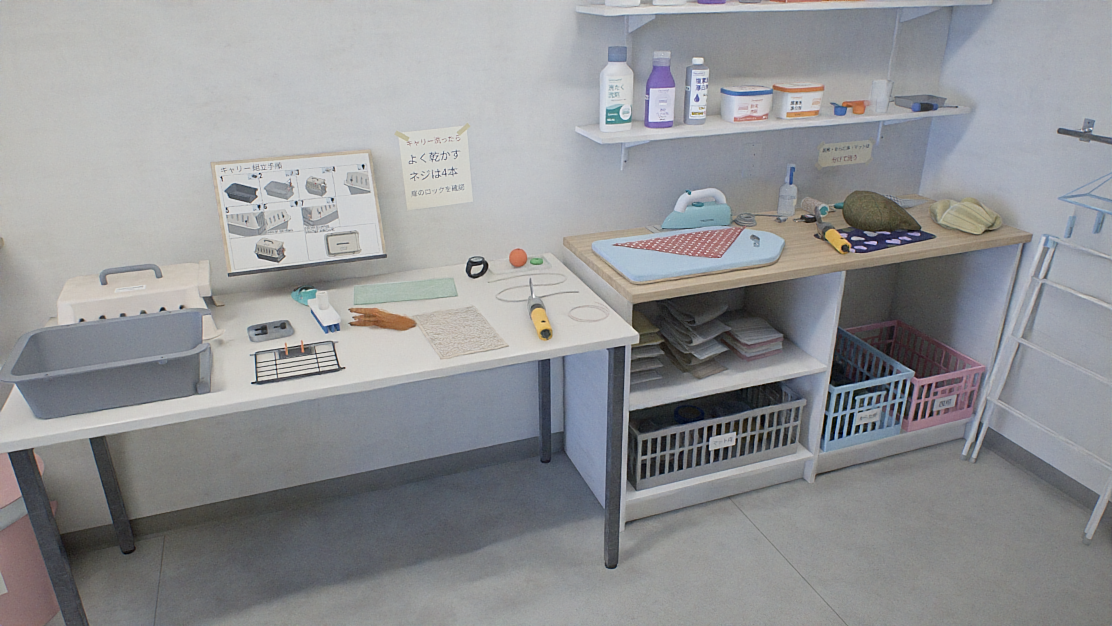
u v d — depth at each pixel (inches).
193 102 85.06
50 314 88.07
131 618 89.45
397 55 90.48
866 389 125.17
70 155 82.94
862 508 106.75
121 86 82.19
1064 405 107.01
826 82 111.80
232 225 87.91
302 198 90.24
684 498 106.55
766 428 106.39
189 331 77.69
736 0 102.38
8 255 84.44
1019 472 114.06
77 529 98.45
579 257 101.66
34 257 85.37
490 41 93.50
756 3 96.70
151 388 69.94
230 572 96.11
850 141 117.11
